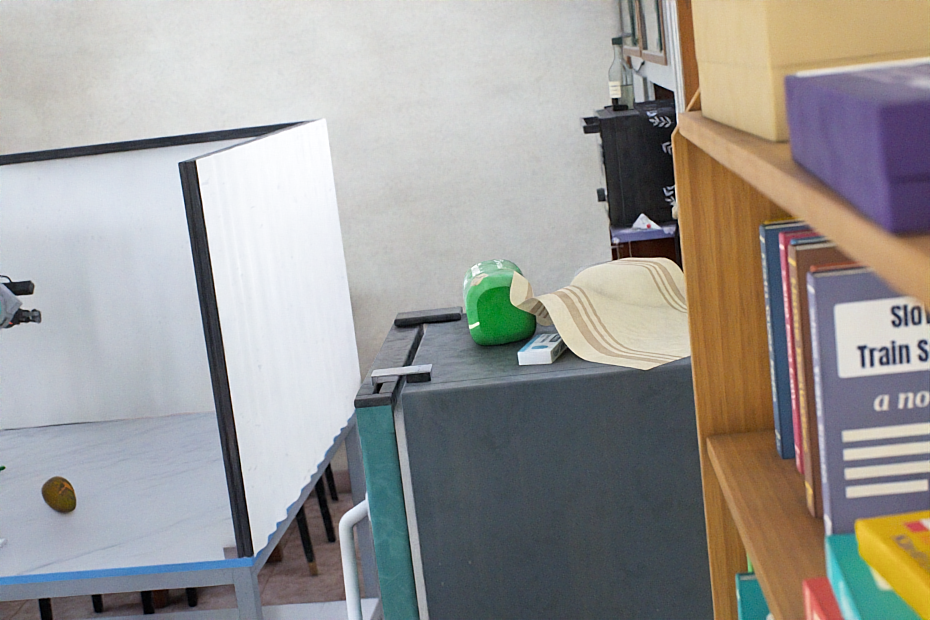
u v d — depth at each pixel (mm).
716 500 1299
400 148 5893
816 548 993
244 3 5814
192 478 3626
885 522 798
